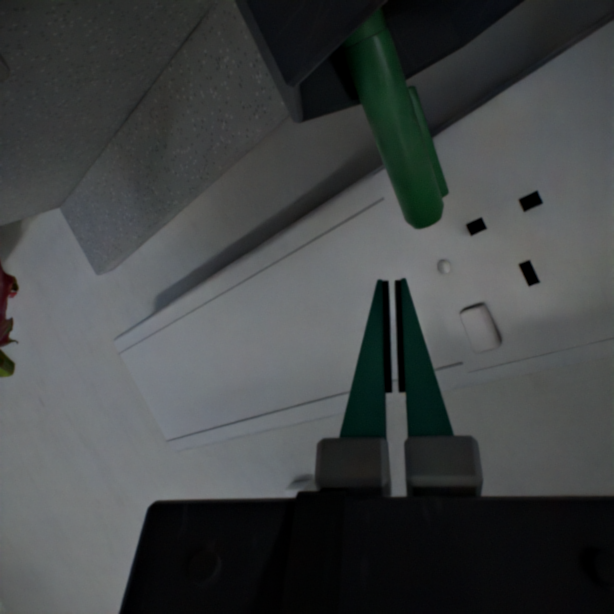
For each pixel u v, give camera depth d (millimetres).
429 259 227
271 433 446
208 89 314
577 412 275
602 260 187
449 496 118
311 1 97
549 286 201
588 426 274
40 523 985
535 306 207
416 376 148
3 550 1262
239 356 352
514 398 294
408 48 155
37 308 634
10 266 634
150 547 117
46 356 673
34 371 717
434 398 143
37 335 664
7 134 306
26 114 296
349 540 113
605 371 259
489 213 204
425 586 106
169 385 421
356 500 118
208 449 519
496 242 207
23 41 238
